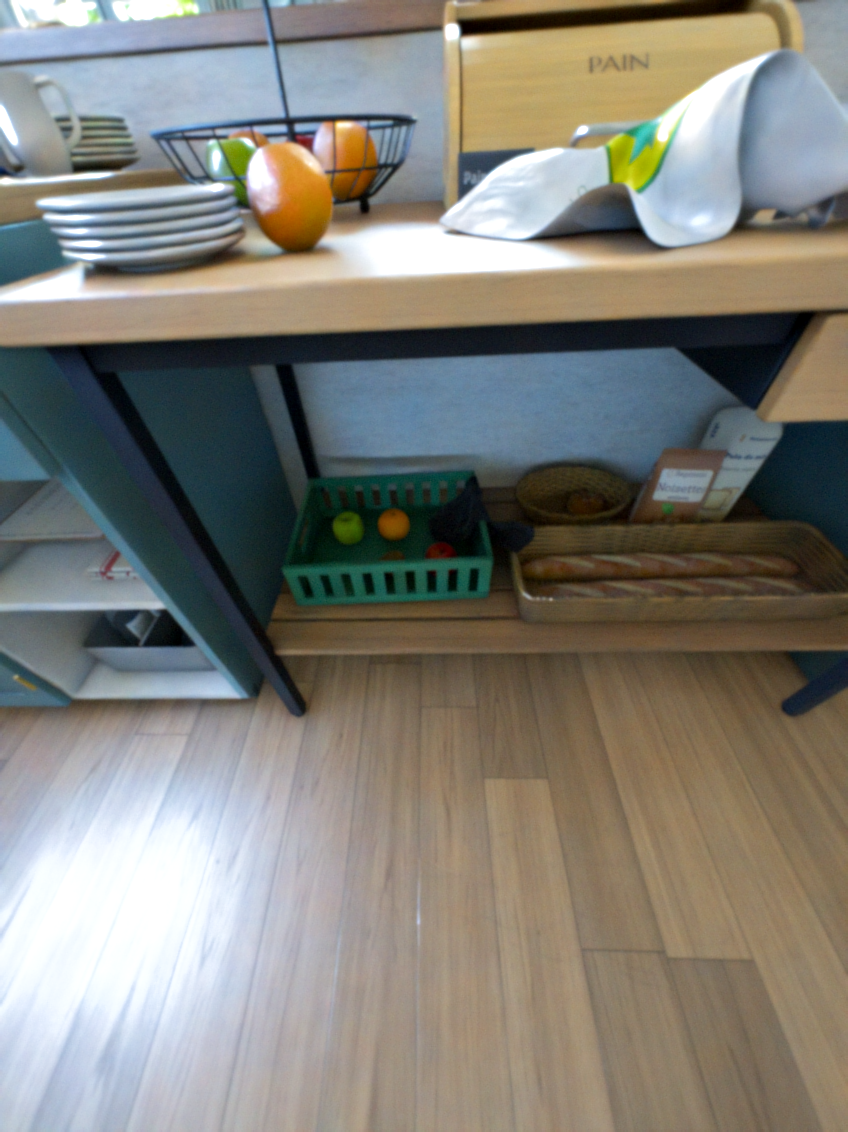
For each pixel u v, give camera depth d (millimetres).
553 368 905
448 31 444
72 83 612
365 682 981
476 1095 546
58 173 486
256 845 758
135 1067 577
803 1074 546
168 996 625
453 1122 532
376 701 945
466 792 803
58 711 965
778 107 277
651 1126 523
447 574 753
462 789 807
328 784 825
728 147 292
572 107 442
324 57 590
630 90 436
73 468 448
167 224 310
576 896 685
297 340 342
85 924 690
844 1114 522
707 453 783
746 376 385
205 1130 537
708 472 800
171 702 968
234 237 354
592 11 477
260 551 927
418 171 676
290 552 762
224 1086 562
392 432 1027
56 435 428
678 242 306
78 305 304
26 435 399
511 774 822
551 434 1023
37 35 575
